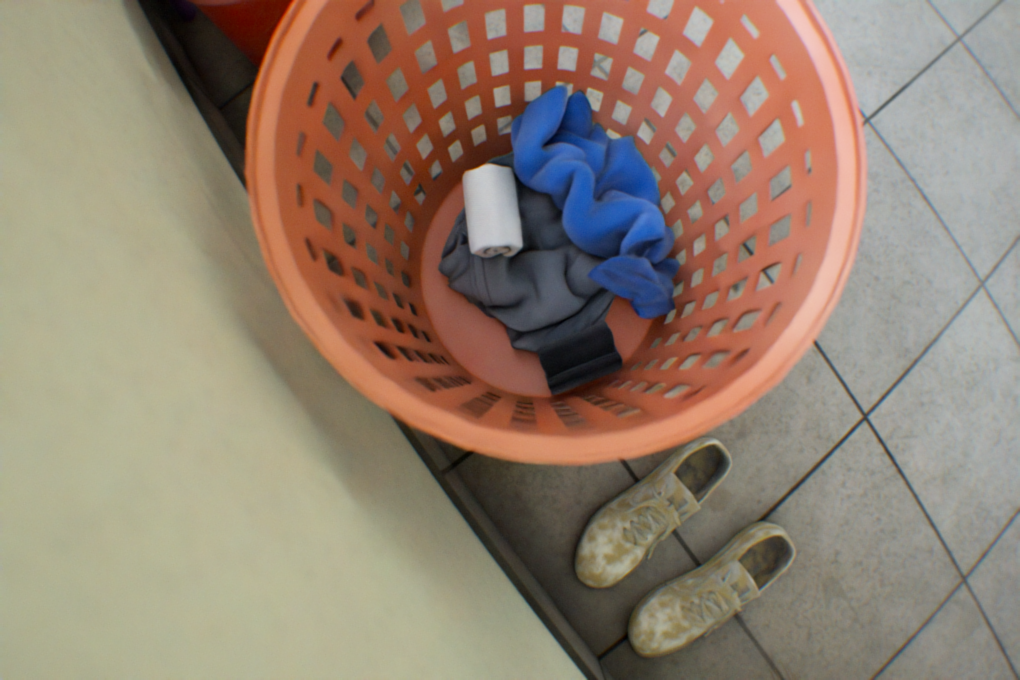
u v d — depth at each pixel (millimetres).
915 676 698
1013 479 735
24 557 103
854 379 754
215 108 770
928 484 735
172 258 310
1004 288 773
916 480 736
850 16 830
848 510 731
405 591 320
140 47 553
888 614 712
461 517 616
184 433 210
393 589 306
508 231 622
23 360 140
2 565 95
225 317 339
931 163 798
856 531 728
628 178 665
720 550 721
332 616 224
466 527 603
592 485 736
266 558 208
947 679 696
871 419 747
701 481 718
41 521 114
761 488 736
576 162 565
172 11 826
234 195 588
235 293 388
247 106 801
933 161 798
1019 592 712
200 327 292
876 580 718
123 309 220
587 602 717
